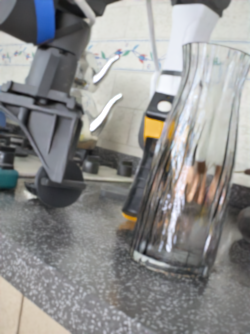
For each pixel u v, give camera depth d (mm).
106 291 287
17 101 454
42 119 471
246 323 273
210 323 264
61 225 441
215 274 375
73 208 537
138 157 1076
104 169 1014
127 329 251
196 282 343
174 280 338
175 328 248
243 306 305
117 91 1174
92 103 996
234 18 917
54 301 304
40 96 461
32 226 412
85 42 526
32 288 326
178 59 648
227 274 382
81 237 411
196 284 338
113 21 1210
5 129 1171
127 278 322
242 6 902
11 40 1645
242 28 901
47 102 476
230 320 274
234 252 473
